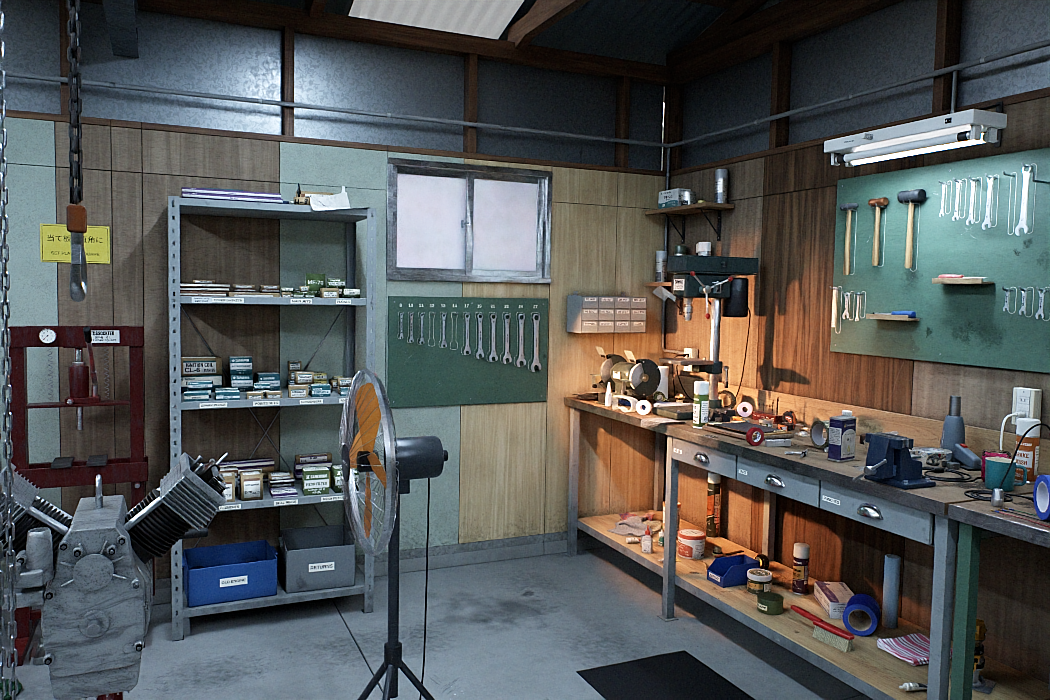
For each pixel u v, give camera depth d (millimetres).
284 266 3828
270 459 3790
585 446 4561
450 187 4202
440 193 4182
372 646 3309
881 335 3288
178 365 3259
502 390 4317
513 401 4347
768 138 4034
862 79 3492
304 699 2872
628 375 4167
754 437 3204
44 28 3443
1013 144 2788
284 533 3846
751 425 3425
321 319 3915
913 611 3177
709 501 4198
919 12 3228
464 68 4208
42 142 3395
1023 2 2840
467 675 3075
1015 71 2868
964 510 2241
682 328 4567
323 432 3955
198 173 3649
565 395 4488
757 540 4007
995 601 2863
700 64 4394
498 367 4298
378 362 4044
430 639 3386
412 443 2248
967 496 2380
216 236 3697
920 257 3116
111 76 3557
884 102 3387
